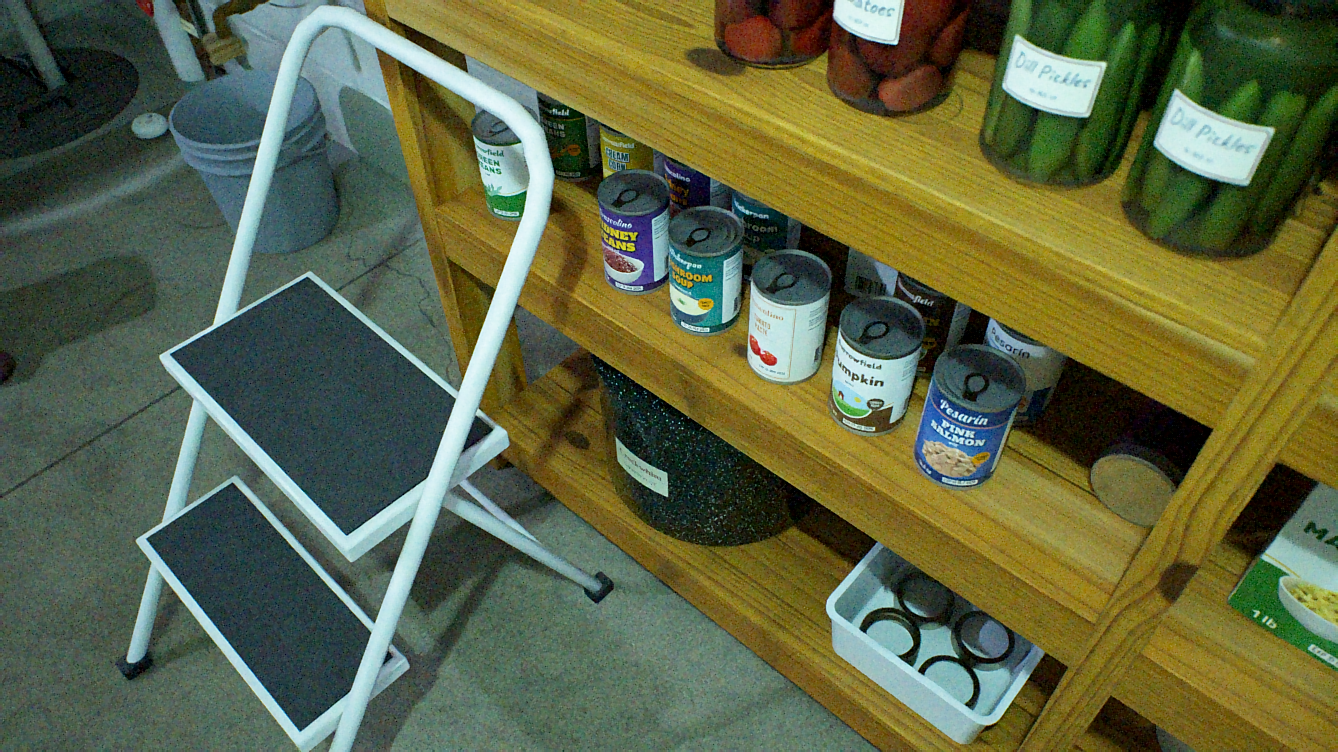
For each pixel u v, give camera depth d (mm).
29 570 1450
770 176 745
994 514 855
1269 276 583
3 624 1390
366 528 936
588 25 811
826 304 909
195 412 1189
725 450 1137
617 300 1054
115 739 1272
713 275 952
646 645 1344
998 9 813
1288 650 762
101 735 1276
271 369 1079
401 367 1077
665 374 1023
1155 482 797
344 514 944
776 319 903
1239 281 580
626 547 1372
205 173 1795
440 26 938
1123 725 1121
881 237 702
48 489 1552
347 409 1037
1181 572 686
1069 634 813
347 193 2067
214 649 1356
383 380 1064
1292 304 524
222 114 1912
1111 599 752
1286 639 765
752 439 979
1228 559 819
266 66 2225
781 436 938
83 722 1288
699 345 1005
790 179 732
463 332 1328
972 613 1200
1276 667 753
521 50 871
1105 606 792
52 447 1611
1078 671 830
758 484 1195
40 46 2410
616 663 1327
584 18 819
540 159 845
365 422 1024
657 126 802
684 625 1364
